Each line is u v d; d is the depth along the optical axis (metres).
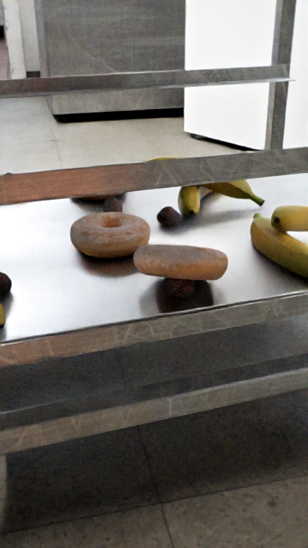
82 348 0.466
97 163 1.646
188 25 1.754
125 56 2.054
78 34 1.987
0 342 0.449
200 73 0.872
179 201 0.727
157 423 0.664
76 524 0.540
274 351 0.791
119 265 0.605
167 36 2.056
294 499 0.563
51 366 0.766
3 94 0.801
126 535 0.529
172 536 0.527
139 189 0.420
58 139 1.917
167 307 0.524
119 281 0.572
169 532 0.531
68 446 0.632
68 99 2.077
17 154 1.750
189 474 0.594
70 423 0.465
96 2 1.955
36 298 0.542
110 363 0.771
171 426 0.659
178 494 0.571
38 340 0.451
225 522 0.540
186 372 0.751
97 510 0.554
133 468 0.602
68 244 0.656
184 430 0.653
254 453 0.619
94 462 0.610
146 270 0.519
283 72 0.911
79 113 2.310
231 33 1.632
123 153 1.745
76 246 0.621
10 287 0.547
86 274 0.586
